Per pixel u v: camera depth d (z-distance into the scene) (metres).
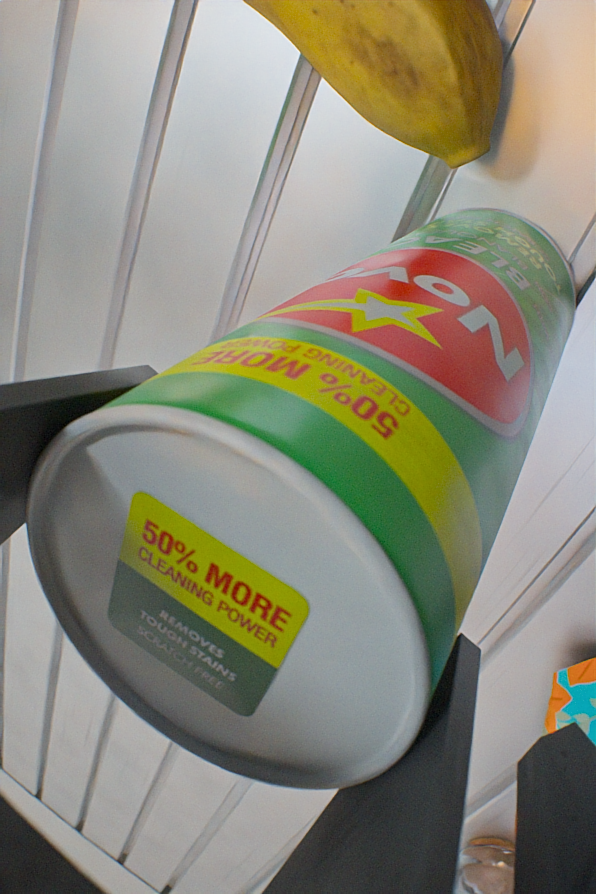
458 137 0.178
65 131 0.278
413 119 0.175
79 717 0.526
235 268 0.272
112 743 0.520
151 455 0.084
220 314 0.286
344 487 0.075
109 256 0.298
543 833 0.079
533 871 0.077
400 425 0.089
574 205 0.202
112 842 0.636
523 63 0.190
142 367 0.114
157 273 0.290
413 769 0.080
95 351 0.328
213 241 0.269
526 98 0.194
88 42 0.253
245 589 0.086
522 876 0.078
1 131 0.294
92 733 0.529
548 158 0.200
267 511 0.079
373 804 0.083
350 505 0.074
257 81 0.230
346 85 0.176
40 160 0.294
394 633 0.078
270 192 0.261
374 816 0.079
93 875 0.640
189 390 0.083
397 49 0.162
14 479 0.093
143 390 0.087
